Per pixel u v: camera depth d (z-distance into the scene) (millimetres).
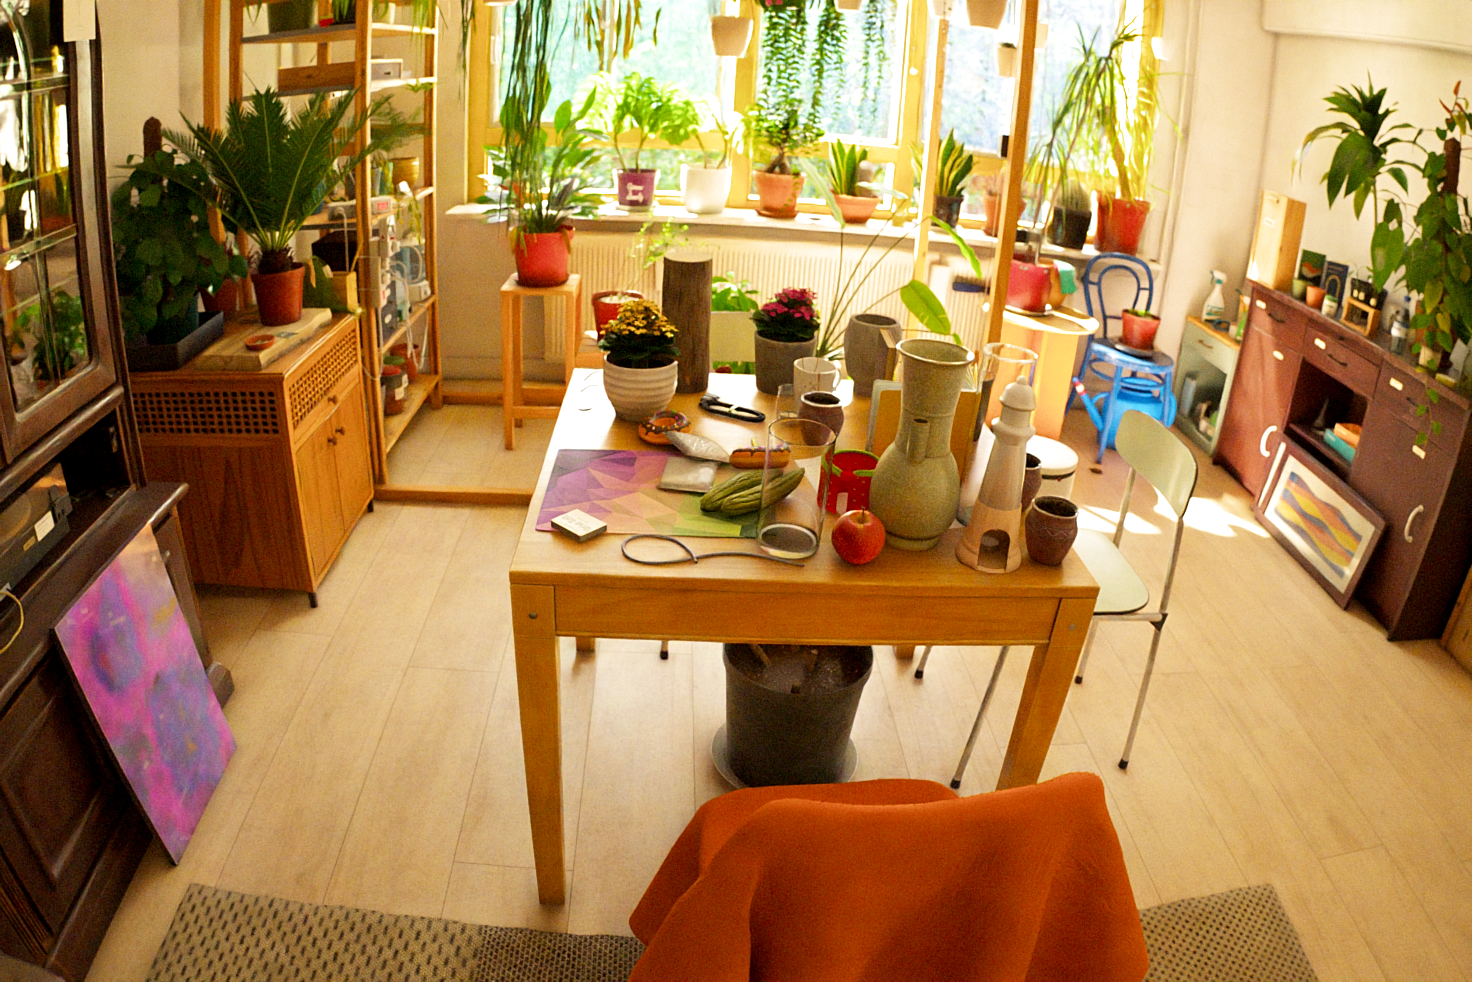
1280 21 3282
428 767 1971
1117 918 978
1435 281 2214
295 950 1463
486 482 3266
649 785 1982
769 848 856
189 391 2172
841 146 3796
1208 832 1845
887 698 2299
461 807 1871
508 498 3110
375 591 2592
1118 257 3759
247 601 2485
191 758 1729
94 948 1338
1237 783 1989
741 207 3959
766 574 1349
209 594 2496
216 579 2438
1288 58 3414
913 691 2328
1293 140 3497
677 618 1367
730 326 2449
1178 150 3728
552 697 1423
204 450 2253
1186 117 3696
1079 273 4015
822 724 1857
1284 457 3214
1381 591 2625
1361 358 2749
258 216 2176
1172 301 4124
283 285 2315
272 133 2058
